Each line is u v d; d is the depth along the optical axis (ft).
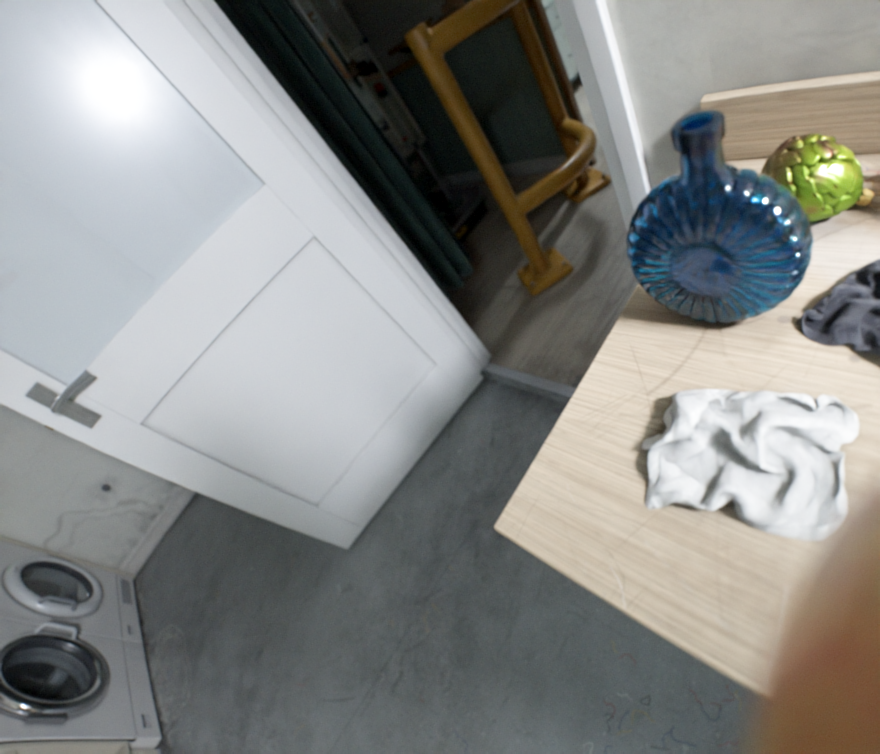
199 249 2.886
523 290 6.232
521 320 5.844
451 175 9.951
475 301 6.677
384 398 4.577
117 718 4.288
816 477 0.697
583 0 1.167
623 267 5.474
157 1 2.163
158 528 7.255
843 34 0.916
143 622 6.130
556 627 3.336
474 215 8.158
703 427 0.847
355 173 4.401
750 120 1.200
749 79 1.146
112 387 2.773
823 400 0.763
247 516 6.341
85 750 3.754
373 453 4.678
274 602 4.992
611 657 3.020
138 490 6.886
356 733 3.545
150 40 2.224
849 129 1.054
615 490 0.894
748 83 1.157
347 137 4.223
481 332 6.125
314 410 4.047
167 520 7.352
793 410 0.796
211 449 3.474
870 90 0.945
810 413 0.781
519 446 4.600
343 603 4.488
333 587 4.687
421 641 3.807
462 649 3.586
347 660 4.043
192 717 4.518
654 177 1.644
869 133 1.030
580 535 0.874
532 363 5.248
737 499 0.736
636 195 1.720
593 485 0.926
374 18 7.065
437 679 3.524
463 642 3.619
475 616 3.712
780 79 1.096
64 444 5.883
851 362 0.798
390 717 3.502
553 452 1.026
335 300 3.811
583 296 5.517
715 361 0.954
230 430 3.539
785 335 0.904
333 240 3.559
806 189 0.919
